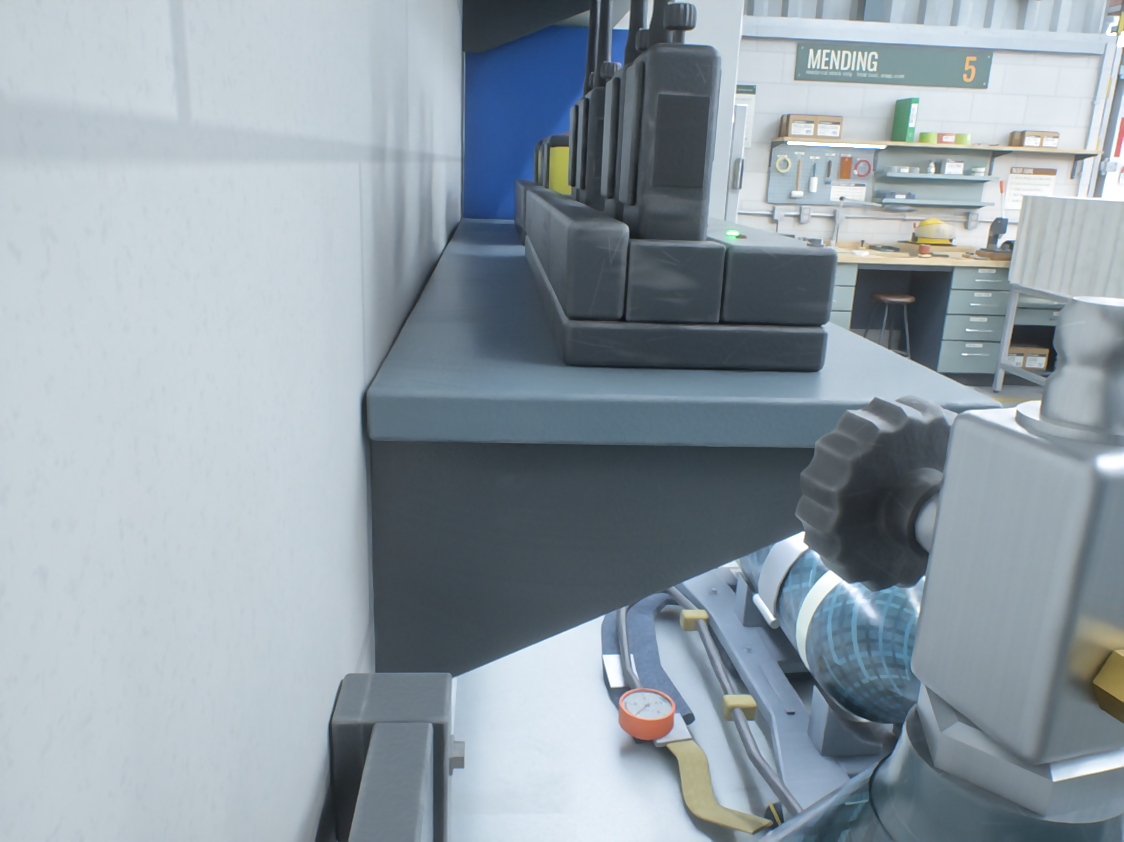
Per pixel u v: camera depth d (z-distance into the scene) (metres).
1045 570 0.159
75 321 0.111
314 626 0.269
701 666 0.968
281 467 0.223
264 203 0.201
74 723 0.112
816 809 0.220
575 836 0.716
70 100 0.108
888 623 0.715
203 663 0.163
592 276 0.398
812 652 0.763
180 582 0.150
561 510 0.388
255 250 0.194
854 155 6.444
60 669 0.108
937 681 0.187
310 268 0.254
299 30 0.234
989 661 0.173
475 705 0.883
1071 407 0.163
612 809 0.748
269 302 0.207
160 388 0.140
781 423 0.371
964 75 6.346
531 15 1.335
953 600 0.181
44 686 0.104
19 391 0.098
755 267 0.402
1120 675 0.159
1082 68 6.400
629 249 0.397
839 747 0.752
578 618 0.404
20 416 0.098
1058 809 0.170
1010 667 0.168
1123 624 0.161
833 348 0.479
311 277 0.255
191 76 0.151
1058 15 6.424
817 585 0.783
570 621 0.404
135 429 0.130
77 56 0.110
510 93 1.394
